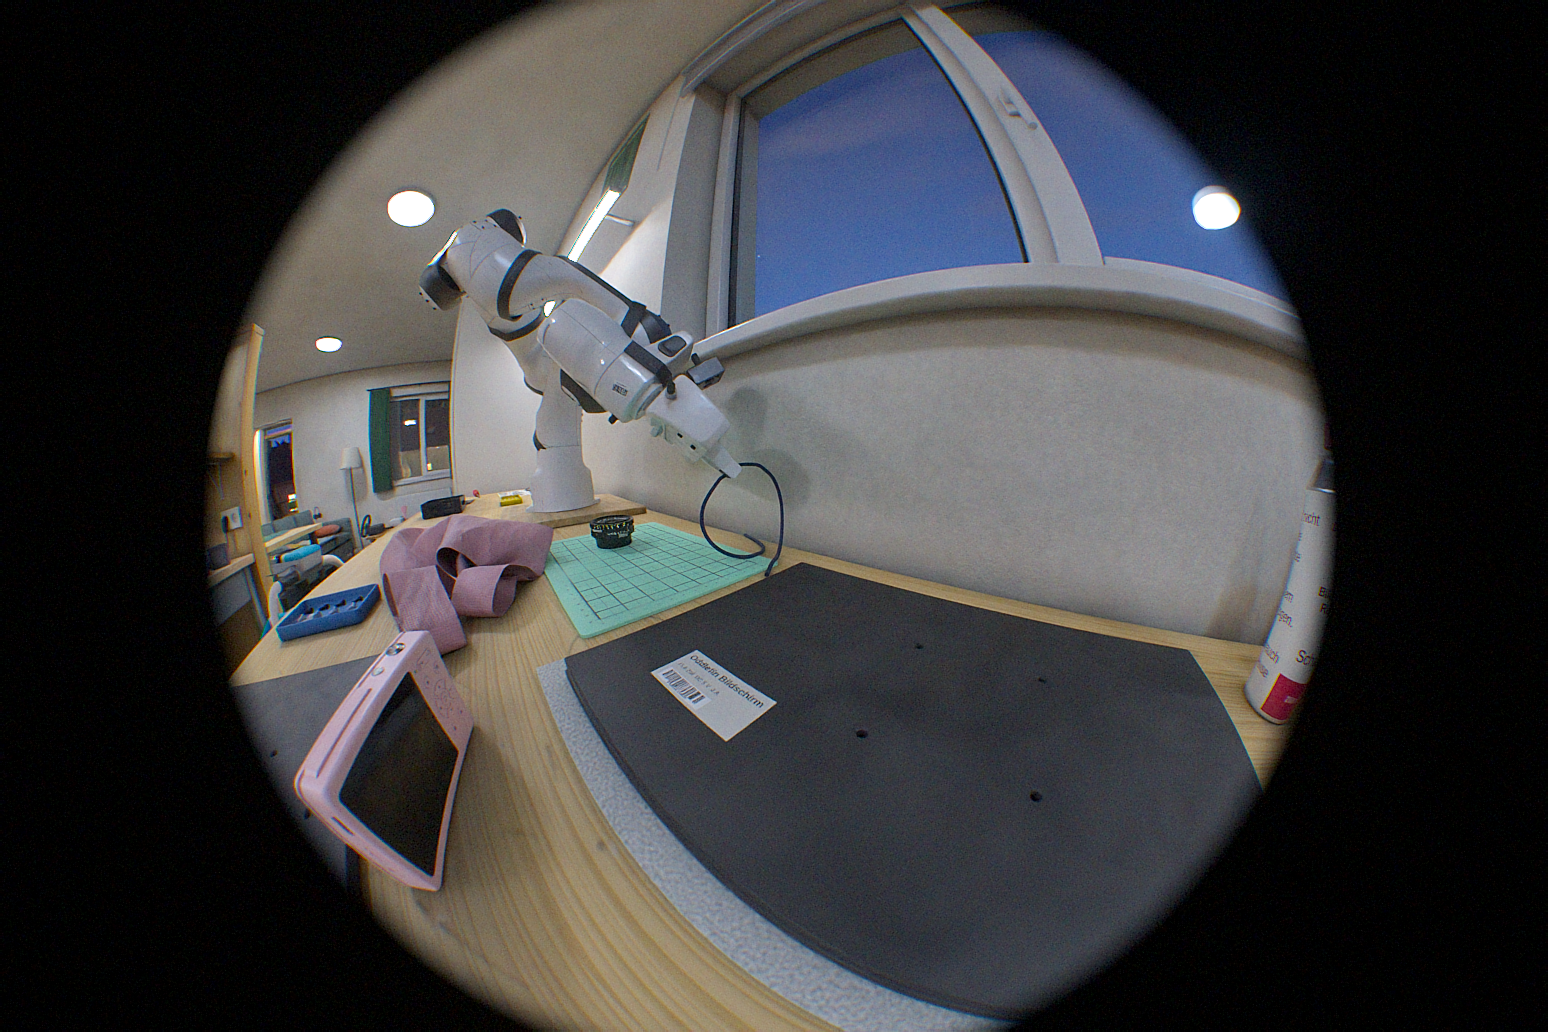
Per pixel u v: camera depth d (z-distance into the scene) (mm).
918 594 221
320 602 95
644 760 86
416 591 132
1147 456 134
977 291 187
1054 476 201
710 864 55
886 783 77
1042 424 201
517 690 125
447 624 134
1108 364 144
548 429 541
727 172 512
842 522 363
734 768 87
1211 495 86
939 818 59
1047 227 186
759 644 166
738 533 492
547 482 561
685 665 145
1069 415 182
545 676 138
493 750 82
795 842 59
